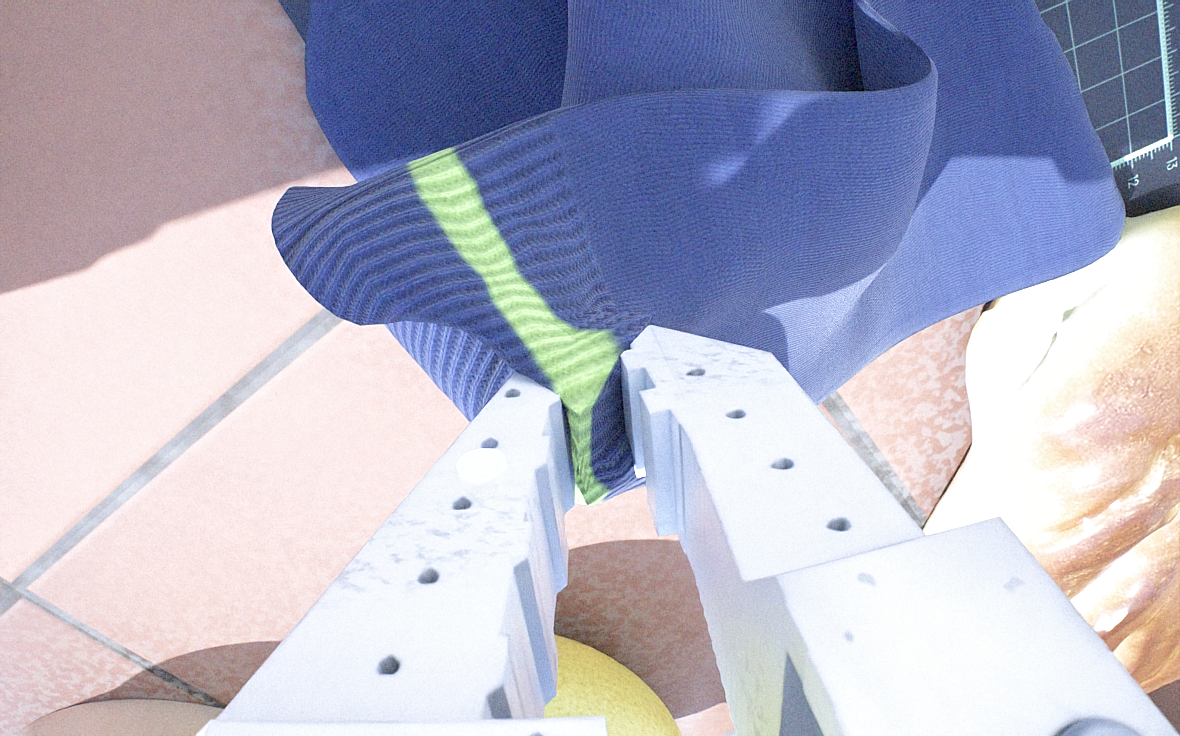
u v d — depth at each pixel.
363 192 0.109
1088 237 0.168
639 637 0.251
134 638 0.229
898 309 0.178
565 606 0.239
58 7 0.138
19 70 0.143
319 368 0.187
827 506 0.075
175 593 0.221
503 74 0.151
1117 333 0.168
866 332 0.172
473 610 0.070
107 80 0.147
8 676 0.234
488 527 0.079
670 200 0.115
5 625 0.222
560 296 0.107
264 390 0.188
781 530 0.073
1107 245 0.169
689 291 0.116
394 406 0.195
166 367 0.182
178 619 0.227
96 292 0.170
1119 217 0.168
